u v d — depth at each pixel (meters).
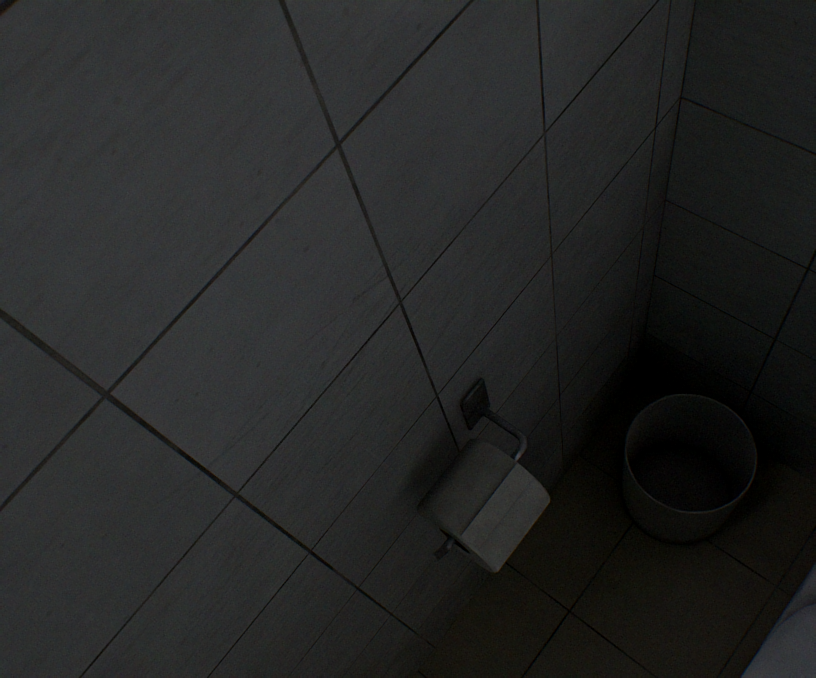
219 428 0.572
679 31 0.846
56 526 0.491
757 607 1.433
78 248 0.394
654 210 1.120
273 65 0.430
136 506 0.544
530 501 0.874
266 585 0.775
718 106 0.927
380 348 0.699
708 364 1.418
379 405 0.759
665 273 1.280
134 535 0.560
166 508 0.573
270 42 0.420
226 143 0.433
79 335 0.424
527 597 1.519
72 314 0.413
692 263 1.208
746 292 1.175
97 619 0.579
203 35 0.385
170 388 0.506
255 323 0.539
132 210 0.408
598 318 1.190
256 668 0.869
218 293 0.493
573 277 1.002
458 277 0.745
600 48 0.723
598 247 1.015
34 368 0.412
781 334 1.199
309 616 0.910
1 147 0.336
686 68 0.914
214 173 0.438
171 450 0.541
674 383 1.567
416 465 0.921
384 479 0.867
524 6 0.590
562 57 0.676
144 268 0.435
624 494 1.496
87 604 0.560
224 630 0.755
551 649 1.473
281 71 0.437
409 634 1.311
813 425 1.344
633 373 1.602
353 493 0.822
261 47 0.417
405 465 0.894
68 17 0.329
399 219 0.611
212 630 0.735
